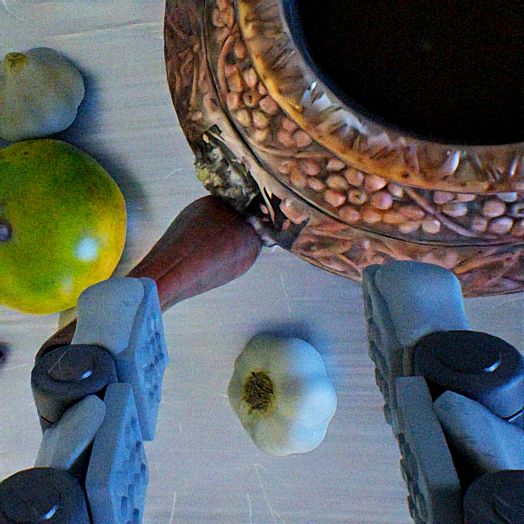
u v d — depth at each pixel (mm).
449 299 140
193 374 441
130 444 129
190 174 441
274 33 235
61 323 434
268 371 400
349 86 402
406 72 399
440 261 295
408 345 132
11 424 468
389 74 400
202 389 440
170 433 445
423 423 119
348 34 403
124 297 153
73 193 400
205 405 440
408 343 132
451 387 123
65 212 396
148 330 151
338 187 293
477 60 390
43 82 423
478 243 287
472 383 122
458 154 223
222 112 310
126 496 127
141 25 447
